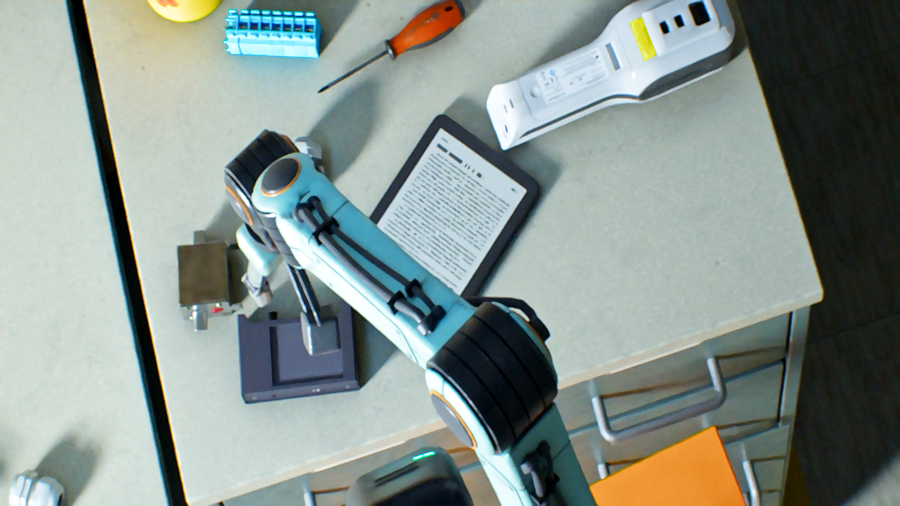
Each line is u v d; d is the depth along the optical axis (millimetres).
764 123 2094
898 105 3118
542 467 1507
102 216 2249
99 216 2249
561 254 2075
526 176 2090
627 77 2070
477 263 2071
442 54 2145
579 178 2095
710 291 2052
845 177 3094
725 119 2099
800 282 2046
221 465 2046
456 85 2134
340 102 2140
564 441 1509
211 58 2166
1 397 2203
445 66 2141
